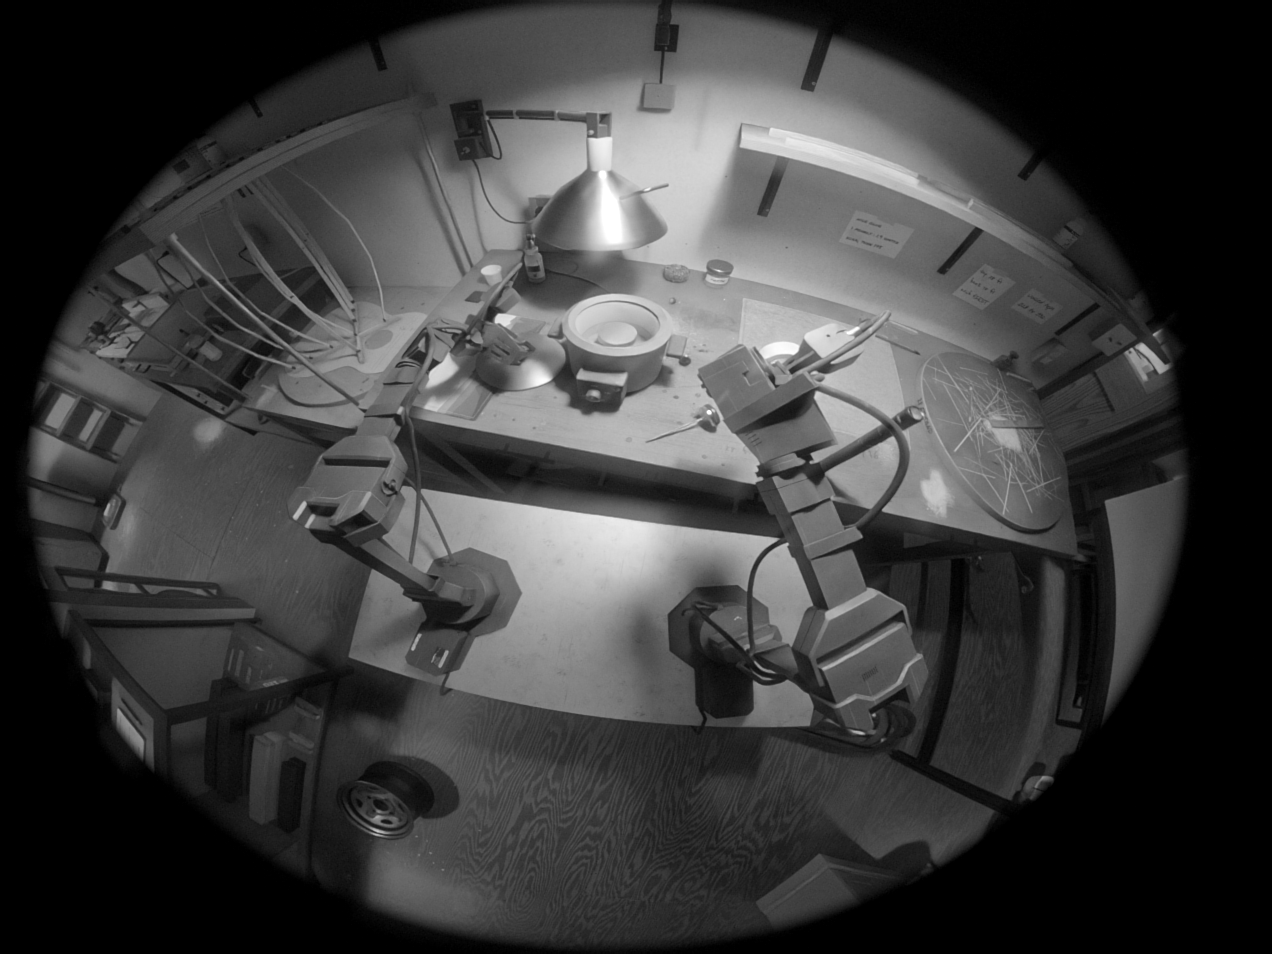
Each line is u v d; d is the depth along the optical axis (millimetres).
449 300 746
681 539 685
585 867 799
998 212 313
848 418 614
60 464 987
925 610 1256
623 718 543
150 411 1712
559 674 577
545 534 686
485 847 828
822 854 765
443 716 1094
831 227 576
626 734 1088
